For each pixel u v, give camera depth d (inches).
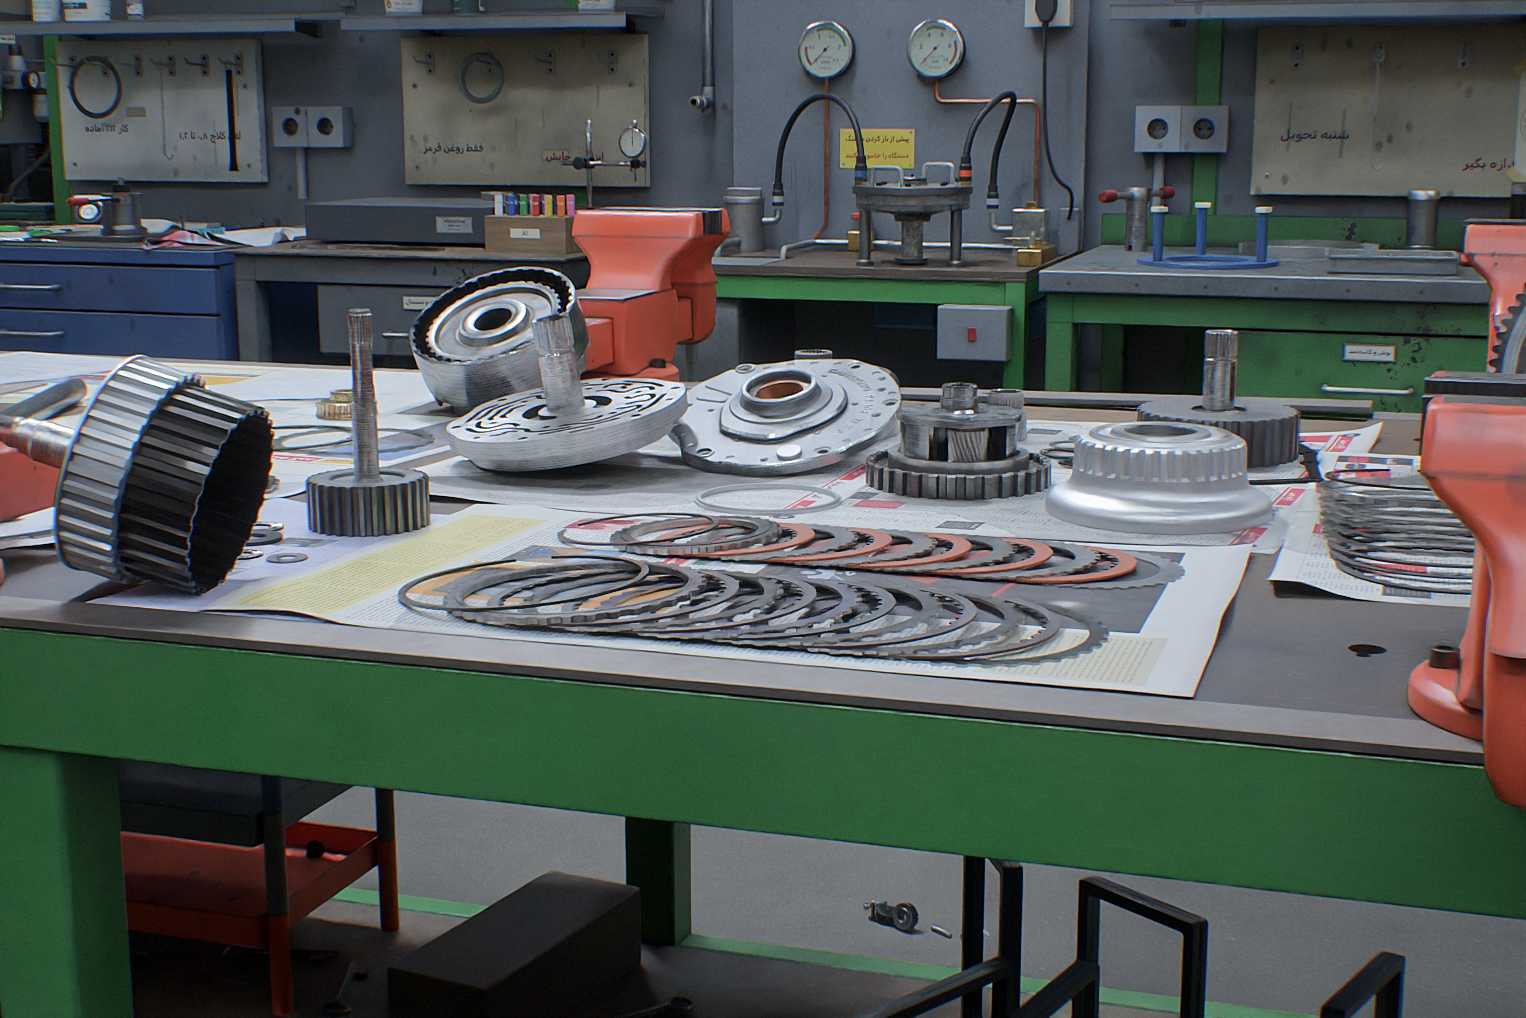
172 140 178.37
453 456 70.62
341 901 96.41
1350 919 115.96
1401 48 145.47
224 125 176.47
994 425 63.39
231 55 174.99
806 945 112.53
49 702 48.67
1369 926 114.97
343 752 46.33
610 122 165.30
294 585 51.36
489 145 169.02
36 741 49.01
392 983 80.54
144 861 92.97
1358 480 64.76
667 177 166.11
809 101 153.31
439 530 58.30
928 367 162.21
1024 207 155.89
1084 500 59.15
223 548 52.81
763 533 55.94
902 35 156.36
